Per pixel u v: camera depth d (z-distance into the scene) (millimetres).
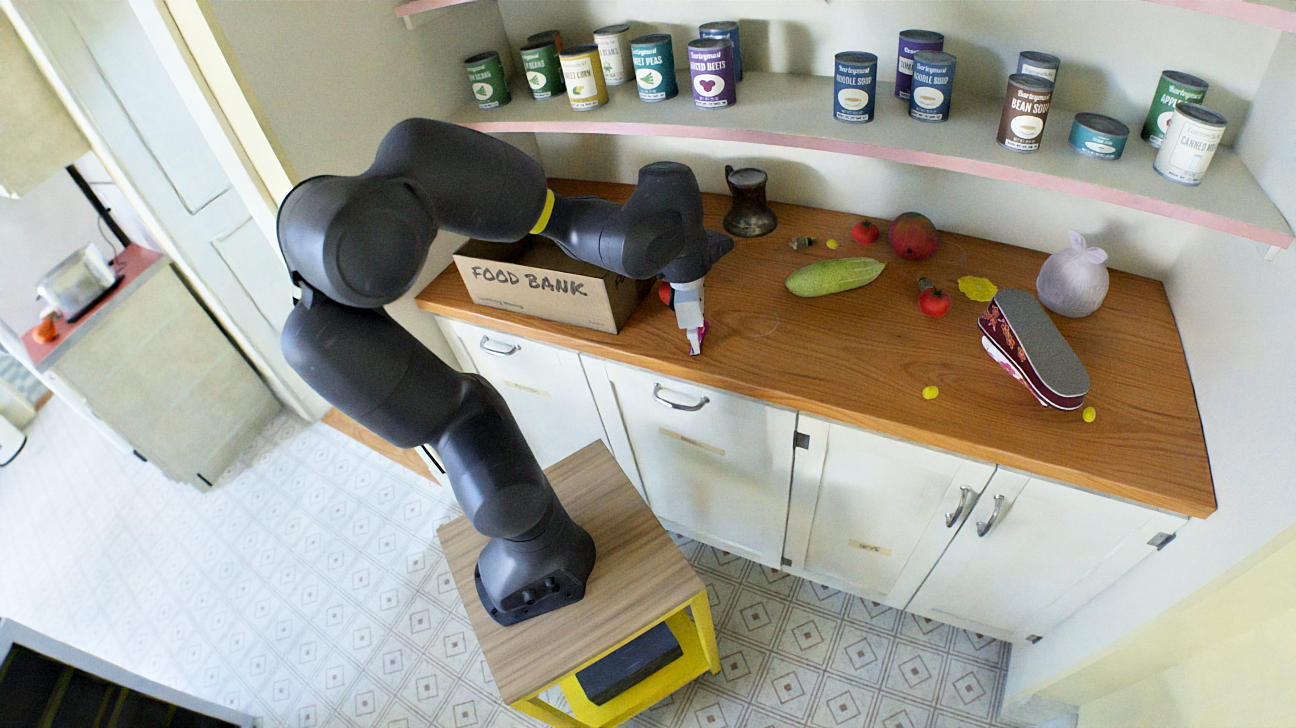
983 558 956
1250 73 572
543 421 1396
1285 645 458
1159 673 711
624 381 1068
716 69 840
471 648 1462
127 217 1641
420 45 1004
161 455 1808
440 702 1356
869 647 1308
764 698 1268
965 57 816
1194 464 621
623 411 1169
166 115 1343
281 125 803
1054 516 781
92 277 1472
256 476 2042
